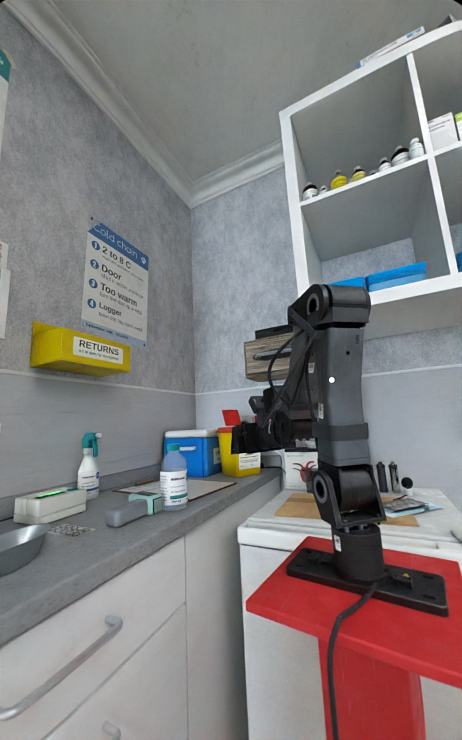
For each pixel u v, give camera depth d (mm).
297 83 1137
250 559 679
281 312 1317
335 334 402
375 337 1110
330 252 1190
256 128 1303
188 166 1477
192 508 658
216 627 669
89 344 787
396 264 1124
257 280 1396
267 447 680
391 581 356
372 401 1094
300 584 378
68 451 829
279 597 353
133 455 1046
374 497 393
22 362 752
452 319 940
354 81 895
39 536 429
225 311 1454
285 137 981
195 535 640
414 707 307
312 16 949
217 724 630
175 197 1529
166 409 1244
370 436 1081
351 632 289
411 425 1026
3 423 693
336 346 404
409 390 1043
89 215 1005
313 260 1044
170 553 562
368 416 1093
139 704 457
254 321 1373
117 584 447
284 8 927
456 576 377
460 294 742
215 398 1407
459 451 955
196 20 946
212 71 1085
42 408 779
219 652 668
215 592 683
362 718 322
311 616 316
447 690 493
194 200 1627
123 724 428
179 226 1529
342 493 382
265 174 1449
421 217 917
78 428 866
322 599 344
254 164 1456
